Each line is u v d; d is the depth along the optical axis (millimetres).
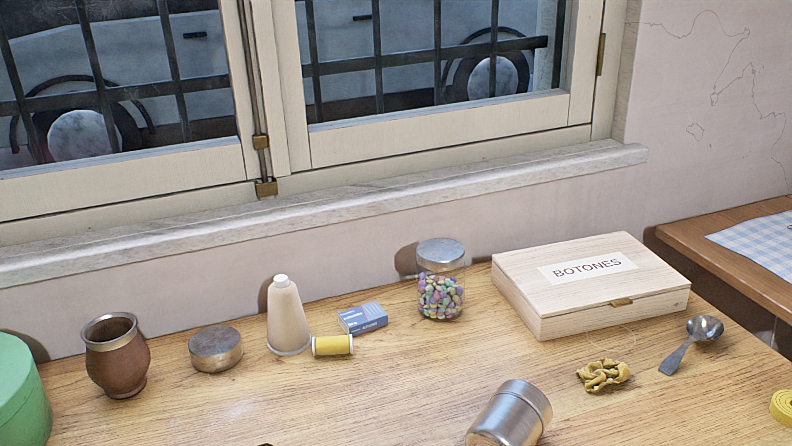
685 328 918
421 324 949
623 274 960
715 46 1119
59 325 926
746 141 1244
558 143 1135
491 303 989
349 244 1035
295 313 881
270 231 938
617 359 865
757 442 730
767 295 984
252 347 915
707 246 1118
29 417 733
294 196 996
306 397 822
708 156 1226
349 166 1015
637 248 1025
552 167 1066
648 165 1183
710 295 1408
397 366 868
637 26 1051
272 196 992
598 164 1096
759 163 1283
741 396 795
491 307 980
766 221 1186
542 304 900
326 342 880
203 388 843
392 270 1086
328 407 804
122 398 827
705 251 1104
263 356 896
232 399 823
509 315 960
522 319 946
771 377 823
